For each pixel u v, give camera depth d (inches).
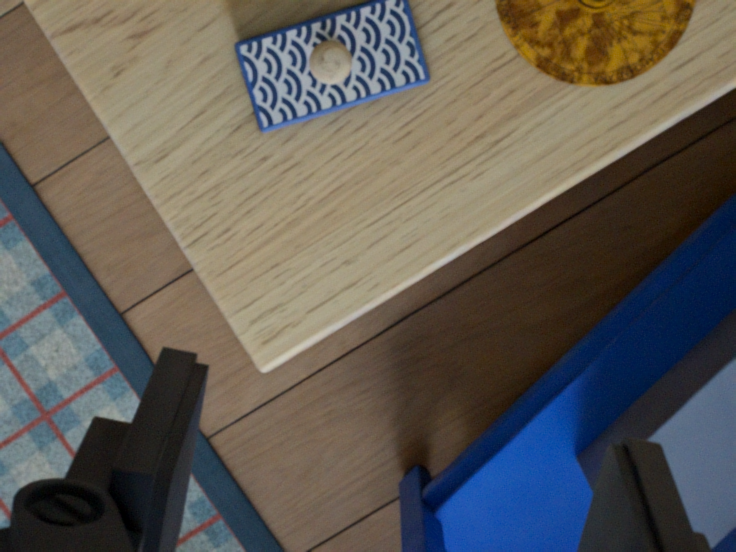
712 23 24.47
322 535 56.58
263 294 25.32
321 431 55.98
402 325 55.31
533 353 55.35
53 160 54.71
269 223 25.14
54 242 54.95
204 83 24.81
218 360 55.68
